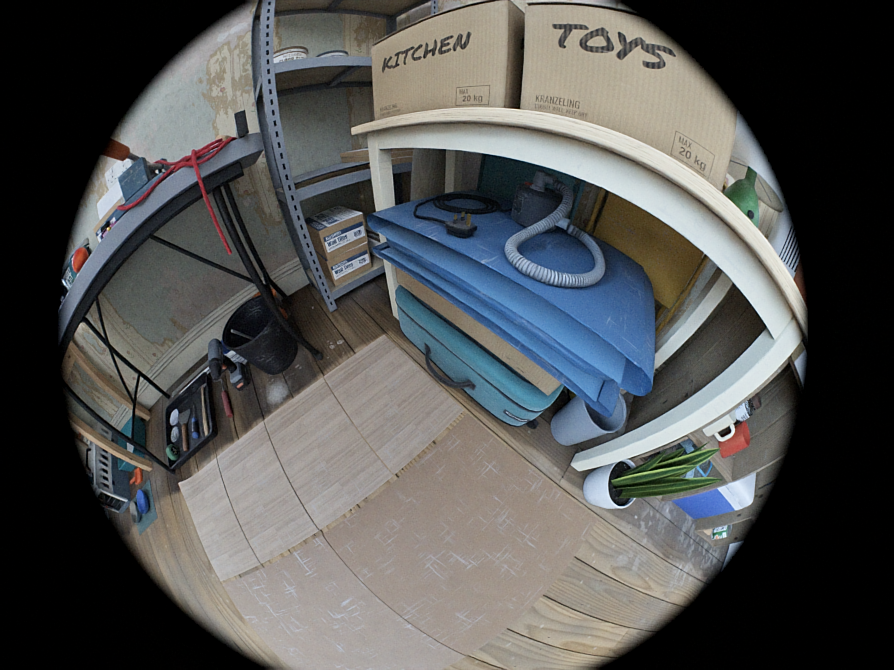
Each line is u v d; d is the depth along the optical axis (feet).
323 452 1.814
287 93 1.282
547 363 1.147
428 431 2.023
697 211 0.293
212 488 1.218
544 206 1.205
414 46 0.584
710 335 0.935
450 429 2.046
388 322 2.996
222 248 2.088
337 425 2.021
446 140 0.954
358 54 1.375
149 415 1.416
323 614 0.608
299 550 1.082
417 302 2.201
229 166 0.777
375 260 3.478
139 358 1.276
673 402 1.187
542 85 0.486
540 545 1.185
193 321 2.130
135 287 0.992
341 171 2.056
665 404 1.308
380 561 1.149
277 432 1.884
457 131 0.870
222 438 1.688
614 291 0.961
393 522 1.422
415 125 1.004
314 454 1.788
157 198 0.386
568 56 0.283
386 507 1.514
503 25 0.278
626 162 0.434
